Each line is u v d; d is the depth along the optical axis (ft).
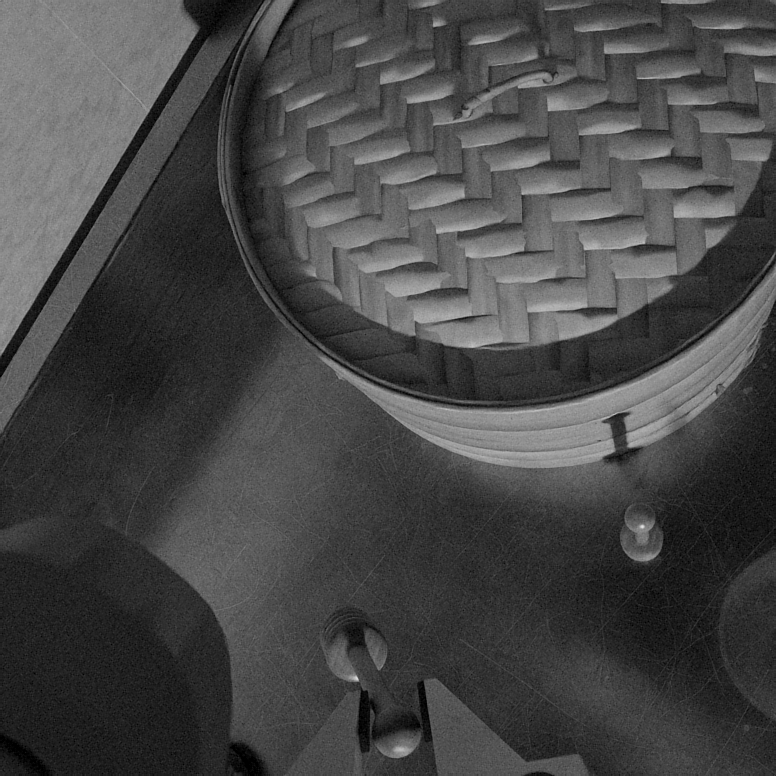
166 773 0.205
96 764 0.196
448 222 1.269
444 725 0.737
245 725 1.693
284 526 1.745
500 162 1.258
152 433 1.835
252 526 1.758
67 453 1.690
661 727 1.550
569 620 1.610
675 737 1.543
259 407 1.799
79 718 0.194
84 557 0.221
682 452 1.622
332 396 1.772
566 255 1.238
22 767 0.194
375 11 1.370
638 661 1.576
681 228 1.230
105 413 1.731
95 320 1.583
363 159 1.318
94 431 1.728
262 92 1.440
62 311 1.543
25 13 1.295
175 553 1.780
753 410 1.611
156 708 0.204
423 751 1.621
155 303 1.703
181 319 1.797
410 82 1.312
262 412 1.796
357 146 1.324
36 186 1.456
